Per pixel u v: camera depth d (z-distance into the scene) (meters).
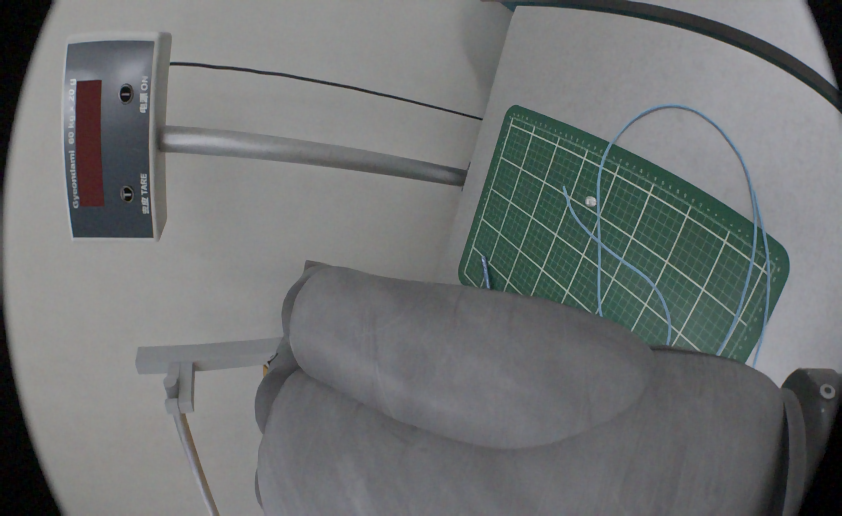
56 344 0.445
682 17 0.267
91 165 0.242
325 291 0.052
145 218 0.313
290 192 0.709
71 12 0.254
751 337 0.209
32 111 0.259
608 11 0.395
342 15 0.596
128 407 0.647
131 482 0.727
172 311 0.647
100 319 0.527
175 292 0.635
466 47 0.785
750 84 0.201
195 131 0.332
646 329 0.312
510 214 0.492
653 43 0.292
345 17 0.601
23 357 0.353
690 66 0.258
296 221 0.749
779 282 0.186
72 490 0.540
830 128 0.120
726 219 0.237
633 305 0.327
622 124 0.337
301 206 0.740
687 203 0.273
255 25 0.513
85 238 0.264
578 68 0.384
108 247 0.495
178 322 0.667
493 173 0.523
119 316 0.560
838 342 0.115
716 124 0.239
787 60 0.163
